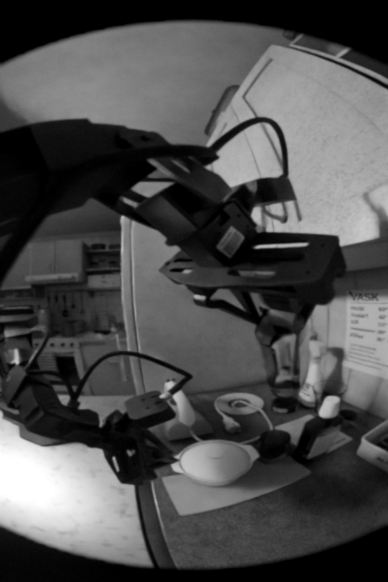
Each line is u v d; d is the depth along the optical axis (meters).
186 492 0.196
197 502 0.164
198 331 0.701
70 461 0.257
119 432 0.176
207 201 0.103
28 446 0.268
